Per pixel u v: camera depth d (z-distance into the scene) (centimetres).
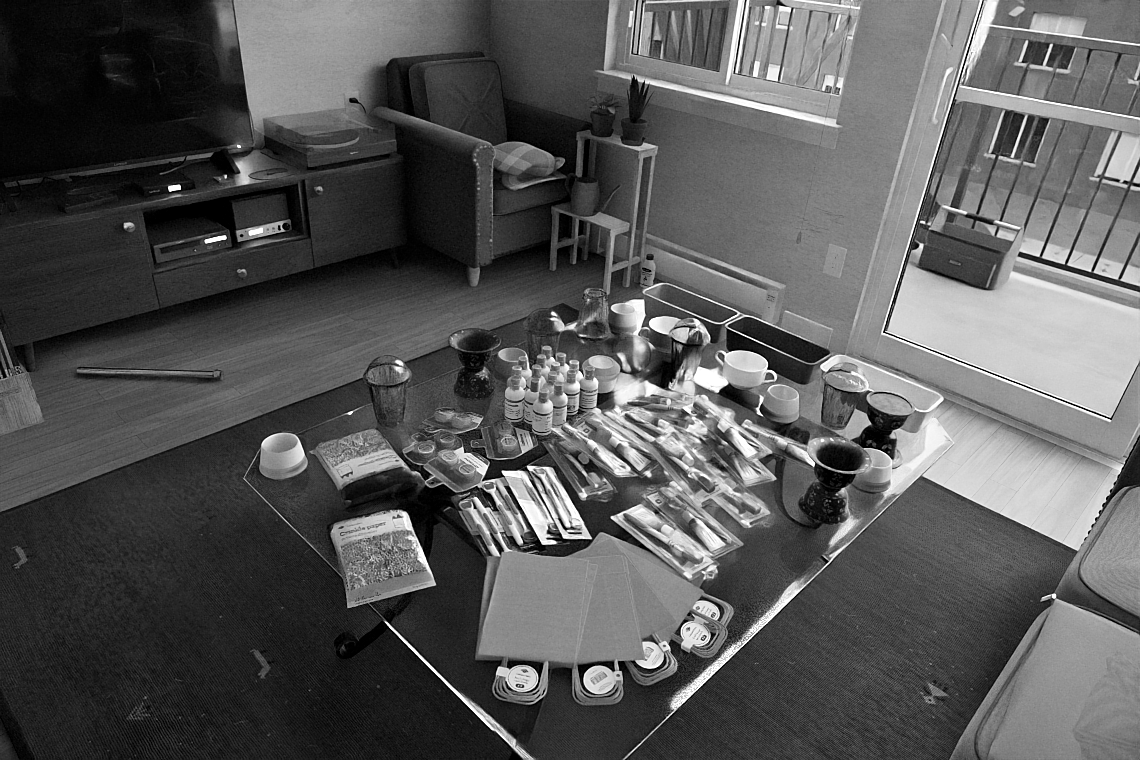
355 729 154.6
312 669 165.9
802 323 310.2
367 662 168.3
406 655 170.4
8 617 172.2
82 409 243.0
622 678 116.1
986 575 202.6
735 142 306.1
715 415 166.8
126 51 257.4
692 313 211.6
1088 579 144.2
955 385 280.5
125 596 179.8
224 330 291.6
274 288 324.8
